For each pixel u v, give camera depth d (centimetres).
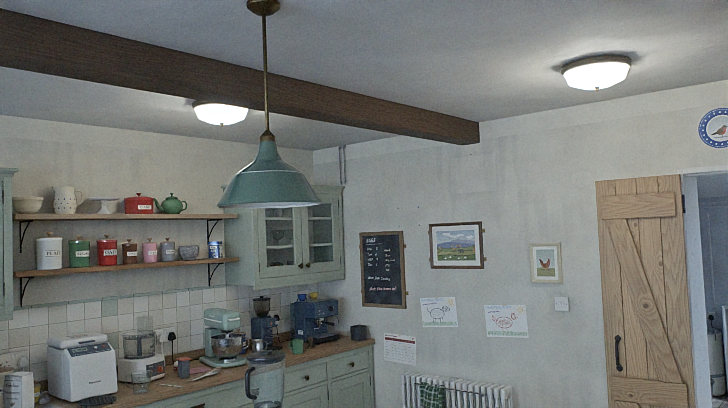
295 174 175.1
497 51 244.0
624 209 331.3
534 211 376.1
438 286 421.9
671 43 242.5
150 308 381.2
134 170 380.0
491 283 395.0
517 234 383.4
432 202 426.1
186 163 409.7
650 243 325.0
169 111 331.0
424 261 429.9
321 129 405.8
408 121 339.5
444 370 417.6
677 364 315.8
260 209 414.7
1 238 289.0
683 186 321.2
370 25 207.7
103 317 357.5
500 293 390.6
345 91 299.2
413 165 437.5
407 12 197.0
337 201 475.9
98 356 311.9
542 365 371.3
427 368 426.9
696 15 210.6
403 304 438.8
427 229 428.6
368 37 220.4
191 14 191.2
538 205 374.4
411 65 259.7
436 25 210.5
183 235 404.2
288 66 253.5
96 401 297.1
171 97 299.6
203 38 214.3
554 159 368.3
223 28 205.0
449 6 193.3
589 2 194.3
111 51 205.8
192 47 223.6
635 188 330.1
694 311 322.3
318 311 441.5
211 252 404.7
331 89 291.3
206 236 418.3
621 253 332.1
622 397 330.2
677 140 323.5
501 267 390.4
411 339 436.0
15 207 314.6
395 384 445.2
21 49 183.3
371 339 453.0
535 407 373.8
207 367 375.7
